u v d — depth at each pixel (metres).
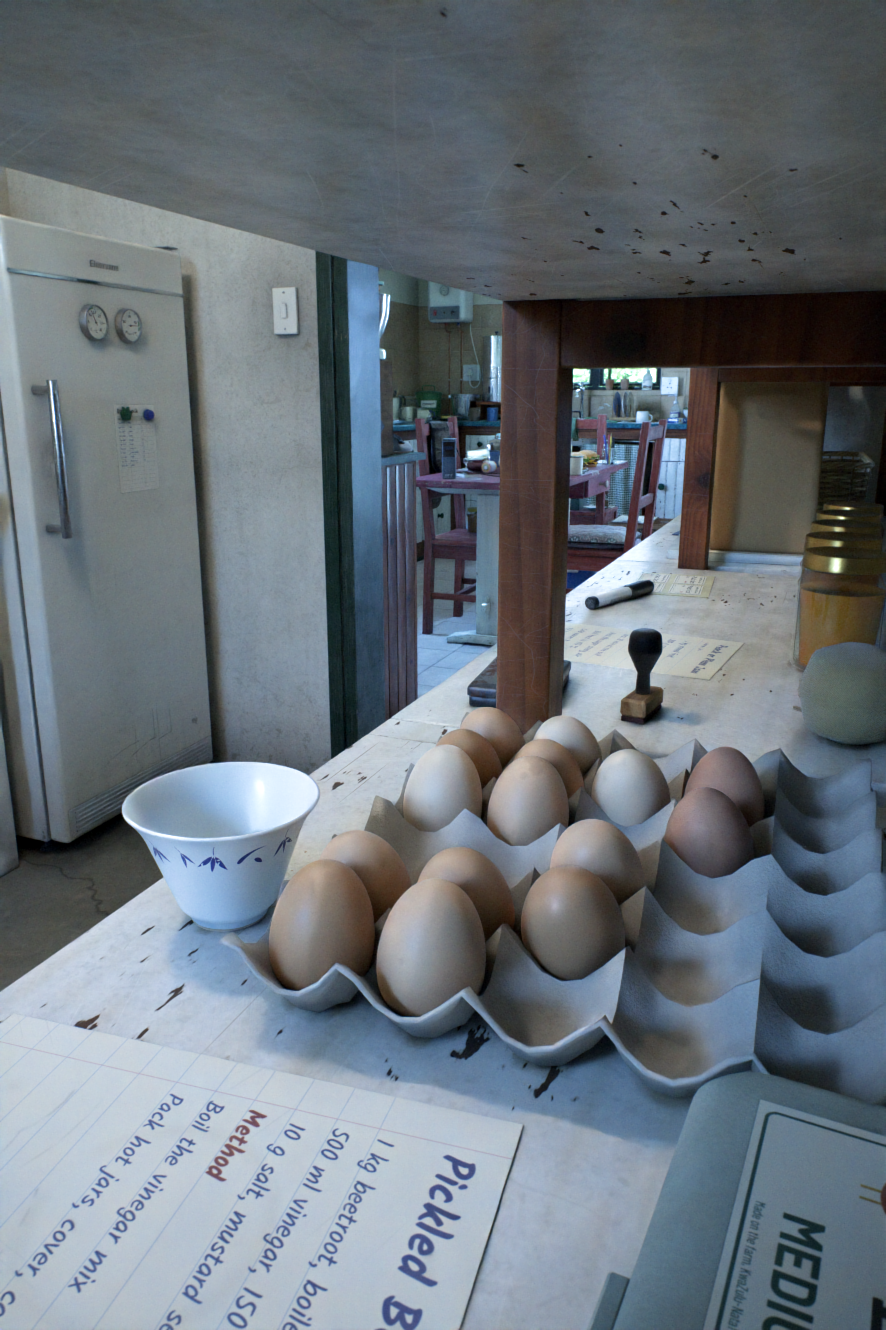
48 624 2.207
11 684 2.278
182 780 0.483
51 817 2.334
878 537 0.953
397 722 0.741
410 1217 0.294
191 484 2.642
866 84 0.180
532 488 0.626
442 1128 0.330
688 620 1.075
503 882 0.413
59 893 2.194
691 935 0.415
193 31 0.154
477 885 0.399
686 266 0.437
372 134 0.215
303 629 2.752
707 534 1.377
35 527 2.145
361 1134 0.327
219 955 0.433
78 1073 0.357
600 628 1.034
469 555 4.389
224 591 2.822
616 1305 0.225
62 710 2.274
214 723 2.952
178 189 0.274
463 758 0.521
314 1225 0.292
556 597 0.650
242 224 0.330
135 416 2.407
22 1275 0.275
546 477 0.621
